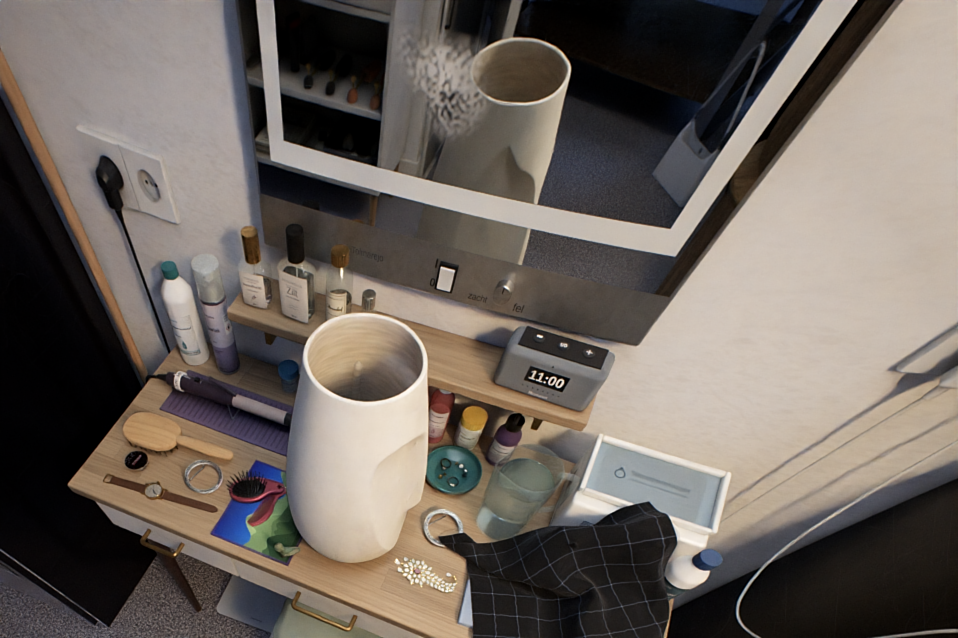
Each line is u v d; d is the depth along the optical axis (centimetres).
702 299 62.2
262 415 89.3
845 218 53.5
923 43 45.6
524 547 76.3
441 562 80.6
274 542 81.9
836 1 42.8
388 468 58.3
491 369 74.8
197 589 161.3
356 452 53.2
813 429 70.5
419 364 54.0
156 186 79.5
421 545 81.9
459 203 60.2
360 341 57.2
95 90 72.7
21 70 75.8
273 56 57.1
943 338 58.4
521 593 76.7
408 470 63.4
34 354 96.1
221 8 59.4
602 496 72.3
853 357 62.4
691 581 67.5
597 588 72.3
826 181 51.9
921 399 61.6
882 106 48.1
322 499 61.1
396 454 57.6
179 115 69.8
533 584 74.3
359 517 62.2
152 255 91.2
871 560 73.4
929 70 46.4
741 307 61.6
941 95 47.2
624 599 71.7
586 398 68.3
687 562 67.3
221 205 77.3
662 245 56.2
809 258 56.4
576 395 68.5
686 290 62.0
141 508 85.3
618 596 71.9
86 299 102.6
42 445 105.4
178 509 85.2
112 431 92.3
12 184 83.4
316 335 52.3
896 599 68.0
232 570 93.2
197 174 75.1
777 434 72.6
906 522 71.7
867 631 69.3
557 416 71.3
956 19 44.7
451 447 87.9
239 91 64.4
